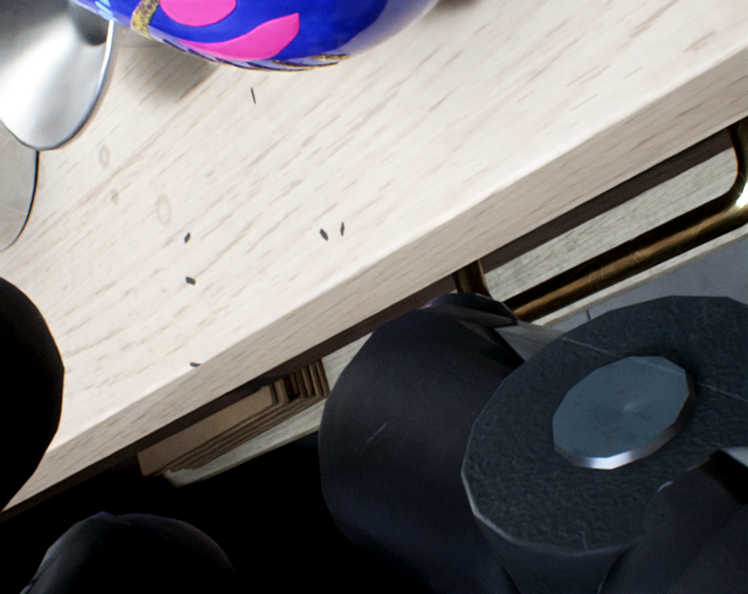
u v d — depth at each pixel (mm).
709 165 1073
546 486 78
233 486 1765
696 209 394
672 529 71
